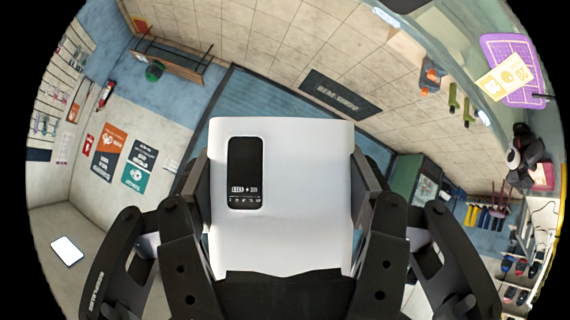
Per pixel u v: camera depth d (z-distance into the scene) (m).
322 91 2.533
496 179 2.178
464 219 3.209
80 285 0.979
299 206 0.098
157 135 2.444
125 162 2.318
